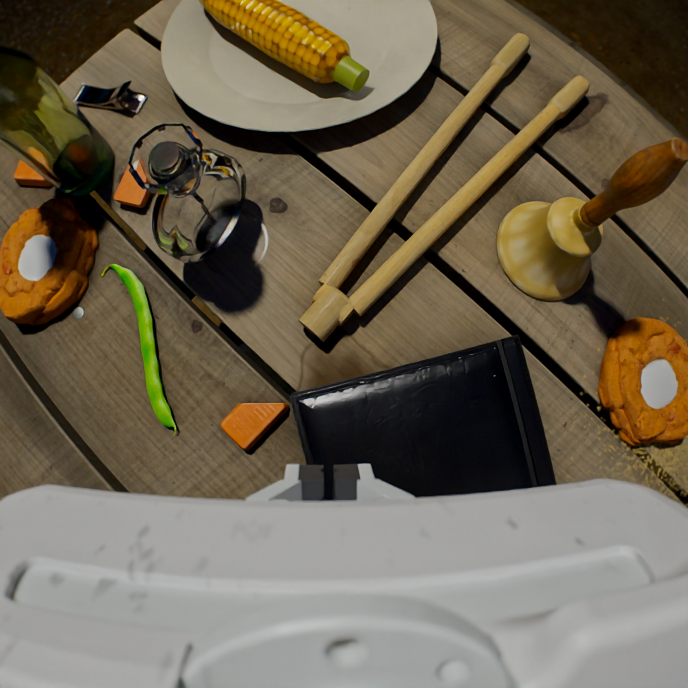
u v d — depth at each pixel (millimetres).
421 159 307
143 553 83
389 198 301
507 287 313
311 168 322
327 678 54
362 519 106
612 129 343
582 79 325
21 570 70
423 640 55
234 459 285
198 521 99
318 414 268
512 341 282
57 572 73
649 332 288
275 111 318
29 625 53
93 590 71
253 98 325
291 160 322
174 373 293
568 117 342
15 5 1218
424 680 56
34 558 73
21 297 274
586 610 55
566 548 89
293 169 321
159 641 58
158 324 298
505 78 345
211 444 286
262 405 280
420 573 83
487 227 320
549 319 310
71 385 287
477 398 273
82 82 330
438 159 328
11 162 315
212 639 55
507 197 325
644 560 80
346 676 54
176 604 71
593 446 296
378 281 291
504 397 275
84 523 91
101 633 57
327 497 261
